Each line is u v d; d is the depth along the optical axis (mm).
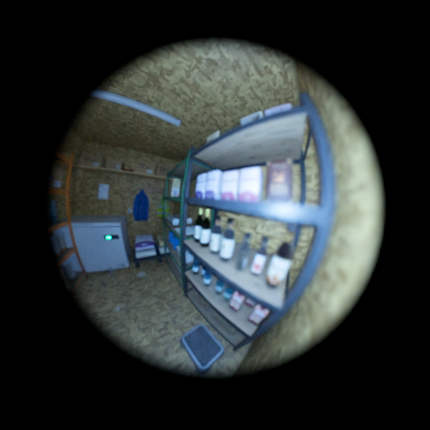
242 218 757
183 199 672
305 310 119
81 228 389
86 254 400
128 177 1207
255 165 649
